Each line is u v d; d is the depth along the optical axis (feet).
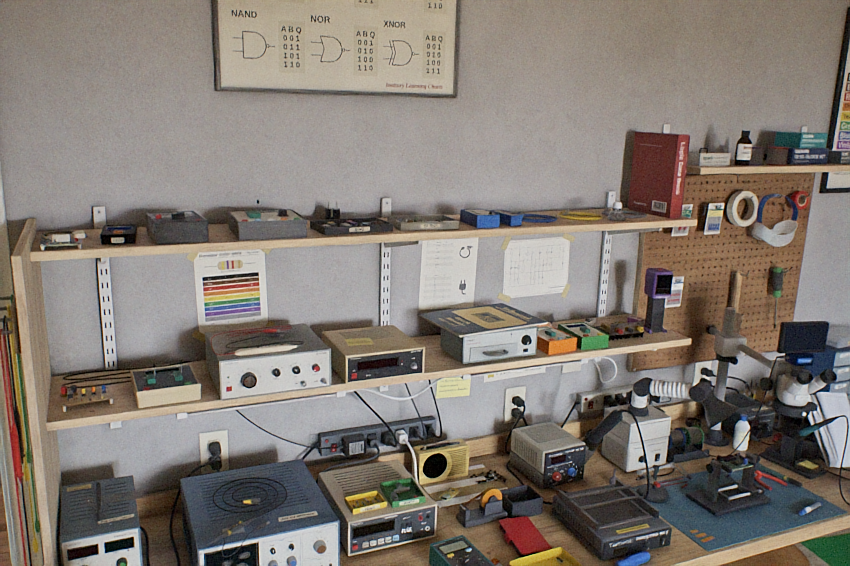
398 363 5.771
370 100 6.251
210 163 5.850
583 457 6.945
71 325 5.714
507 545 5.973
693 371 8.499
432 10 6.258
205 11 5.584
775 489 6.956
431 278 6.869
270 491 5.737
